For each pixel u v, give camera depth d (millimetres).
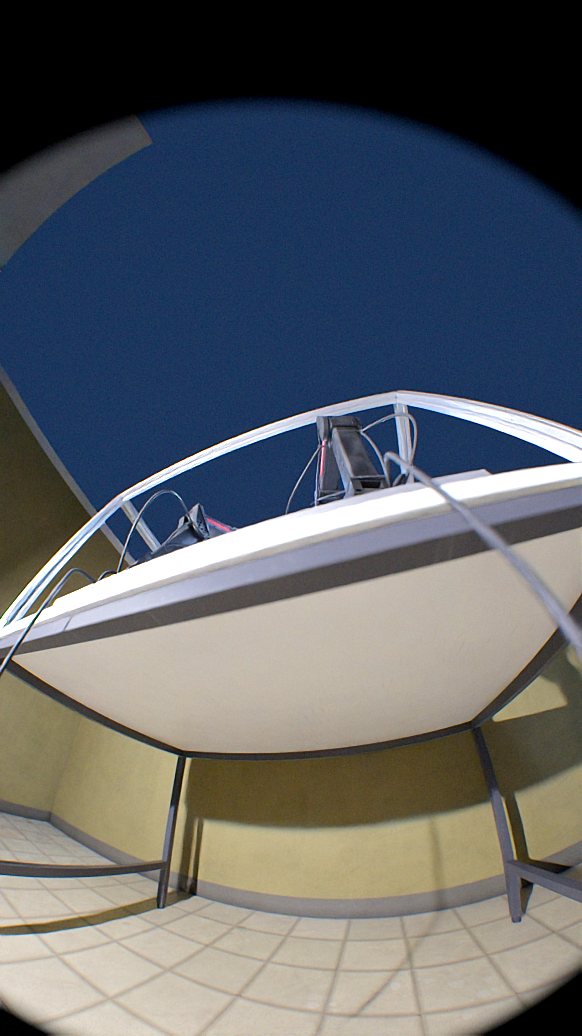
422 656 339
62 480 1968
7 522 1402
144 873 765
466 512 111
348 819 788
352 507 209
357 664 352
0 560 1327
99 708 642
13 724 1145
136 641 332
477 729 657
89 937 224
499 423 315
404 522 185
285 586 203
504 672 405
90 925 275
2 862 218
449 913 342
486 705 572
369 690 424
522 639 314
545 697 735
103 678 452
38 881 371
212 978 191
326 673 373
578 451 178
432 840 597
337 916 494
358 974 189
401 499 192
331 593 250
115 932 284
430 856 554
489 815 560
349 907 510
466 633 297
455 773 745
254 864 743
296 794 940
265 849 785
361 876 594
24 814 918
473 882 405
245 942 358
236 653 337
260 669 368
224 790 1045
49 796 1153
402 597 250
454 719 643
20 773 1042
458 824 596
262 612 274
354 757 977
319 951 305
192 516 698
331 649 323
